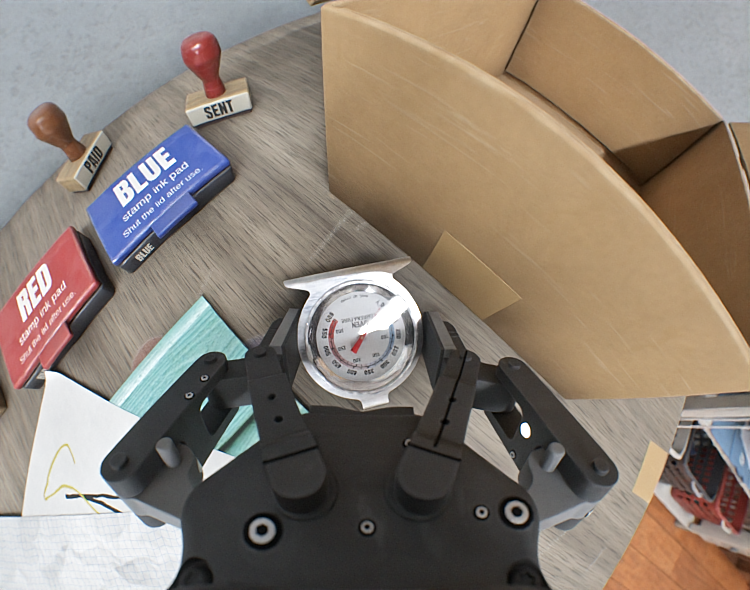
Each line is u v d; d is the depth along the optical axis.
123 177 0.148
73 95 0.152
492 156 0.080
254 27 0.250
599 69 0.174
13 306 0.111
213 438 0.083
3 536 0.076
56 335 0.112
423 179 0.112
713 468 0.672
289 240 0.167
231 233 0.165
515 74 0.238
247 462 0.058
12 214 0.159
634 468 0.142
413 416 0.077
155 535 0.103
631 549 0.822
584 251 0.079
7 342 0.104
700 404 0.445
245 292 0.155
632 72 0.154
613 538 0.125
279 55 0.231
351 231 0.173
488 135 0.075
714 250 0.094
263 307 0.153
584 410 0.152
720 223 0.095
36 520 0.087
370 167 0.130
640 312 0.075
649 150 0.190
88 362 0.129
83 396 0.120
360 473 0.059
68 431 0.111
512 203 0.088
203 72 0.149
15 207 0.159
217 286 0.154
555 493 0.056
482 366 0.105
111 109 0.193
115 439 0.116
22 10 0.077
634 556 0.809
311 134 0.196
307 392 0.142
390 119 0.097
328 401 0.142
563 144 0.060
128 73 0.182
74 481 0.103
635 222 0.059
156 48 0.186
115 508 0.103
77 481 0.103
